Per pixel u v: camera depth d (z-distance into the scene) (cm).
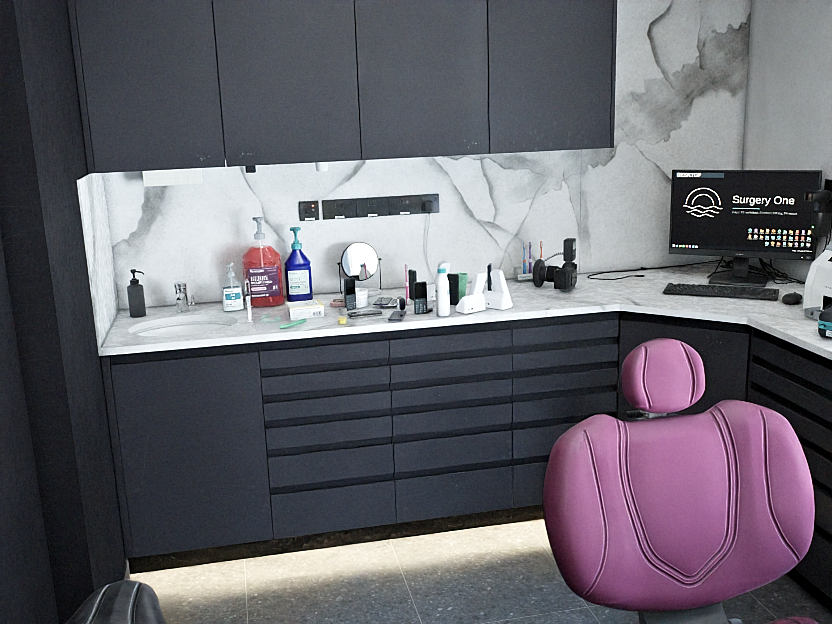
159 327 355.0
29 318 246.9
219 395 329.2
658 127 402.9
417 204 387.2
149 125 324.5
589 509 196.8
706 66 400.8
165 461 330.9
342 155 341.6
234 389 329.9
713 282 380.8
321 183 377.2
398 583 331.9
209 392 328.2
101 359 317.2
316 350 332.9
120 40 315.7
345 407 340.7
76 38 312.7
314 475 344.7
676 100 401.7
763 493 206.4
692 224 384.1
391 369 340.9
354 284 356.2
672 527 202.7
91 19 312.2
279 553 355.9
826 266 322.4
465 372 347.7
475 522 371.2
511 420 356.8
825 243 362.0
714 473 206.6
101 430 307.3
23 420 247.5
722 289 361.0
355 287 391.1
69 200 283.1
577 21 348.3
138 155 326.1
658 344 206.8
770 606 309.1
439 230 392.9
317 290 387.8
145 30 316.6
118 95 319.9
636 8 387.8
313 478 344.9
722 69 402.8
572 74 352.9
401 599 321.3
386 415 348.4
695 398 207.8
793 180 362.0
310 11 326.8
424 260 394.8
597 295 368.0
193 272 374.9
